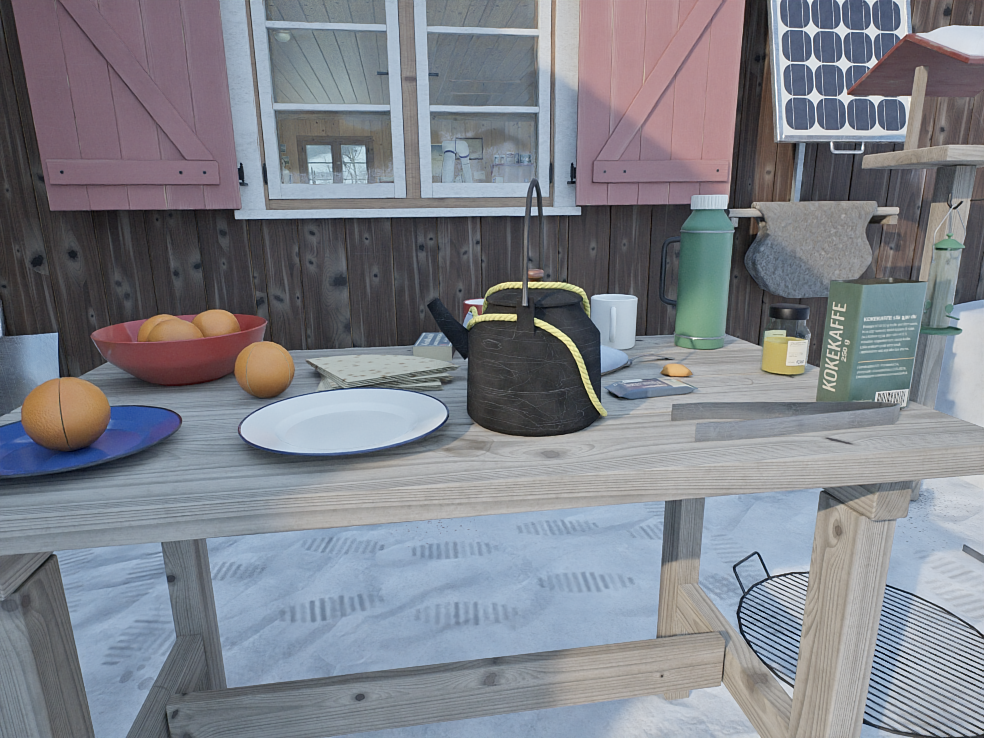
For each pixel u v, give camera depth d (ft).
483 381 2.154
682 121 7.161
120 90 6.259
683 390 2.595
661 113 7.128
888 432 2.138
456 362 3.219
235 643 4.674
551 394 2.080
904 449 1.986
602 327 3.445
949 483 7.233
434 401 2.347
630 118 7.083
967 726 3.843
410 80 7.103
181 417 2.190
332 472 1.861
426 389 2.713
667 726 3.867
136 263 7.152
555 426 2.107
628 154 7.225
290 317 7.556
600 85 7.023
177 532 1.686
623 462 1.909
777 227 7.621
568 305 2.129
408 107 7.171
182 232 7.142
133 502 1.681
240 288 7.389
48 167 6.218
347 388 2.516
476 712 3.125
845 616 2.349
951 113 8.189
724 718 3.925
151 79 6.267
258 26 6.749
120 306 7.240
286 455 1.998
